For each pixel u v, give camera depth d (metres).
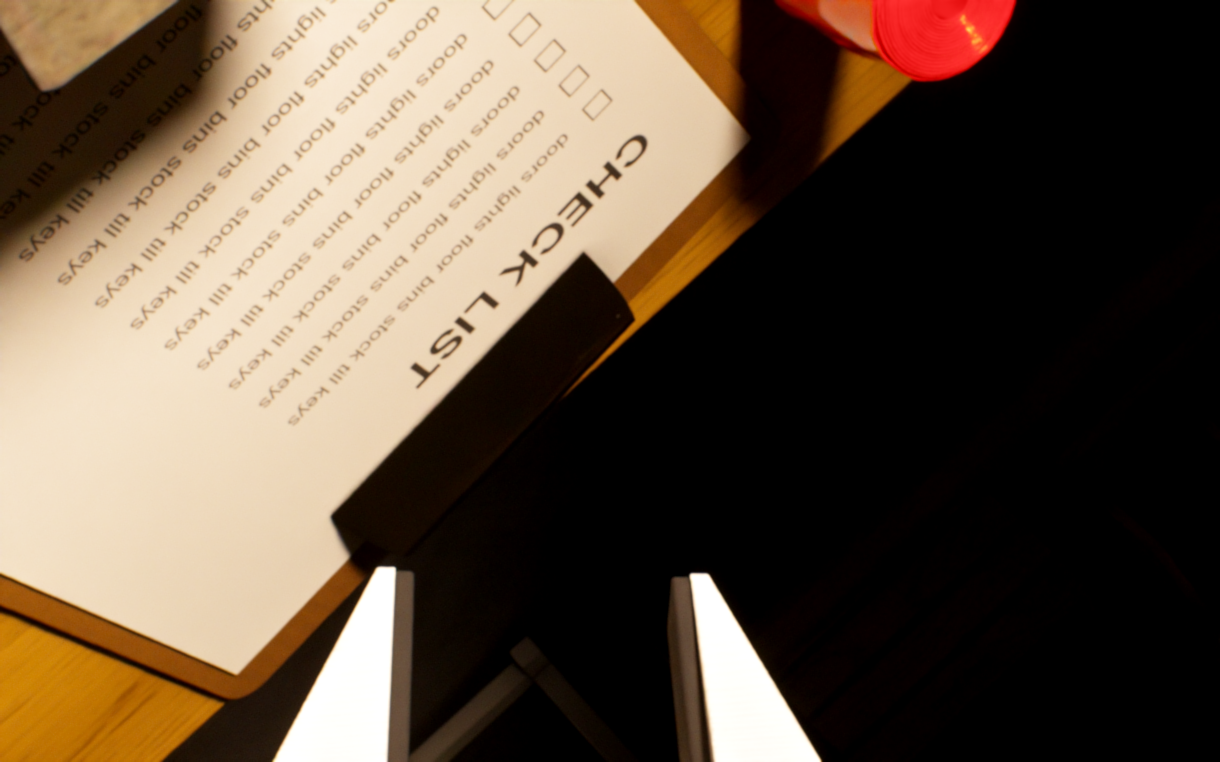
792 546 2.527
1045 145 2.734
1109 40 2.676
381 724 0.258
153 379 0.662
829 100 0.790
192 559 0.723
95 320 0.633
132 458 0.677
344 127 0.646
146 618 0.727
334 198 0.661
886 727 2.560
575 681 2.834
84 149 0.593
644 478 2.642
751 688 0.267
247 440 0.704
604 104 0.709
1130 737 3.027
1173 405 2.605
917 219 2.659
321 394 0.712
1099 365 2.654
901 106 2.496
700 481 2.723
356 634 0.272
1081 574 2.997
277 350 0.687
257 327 0.675
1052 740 2.872
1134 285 2.589
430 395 0.746
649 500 2.679
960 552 2.611
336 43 0.624
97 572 0.699
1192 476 2.755
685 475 2.693
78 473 0.666
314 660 2.461
